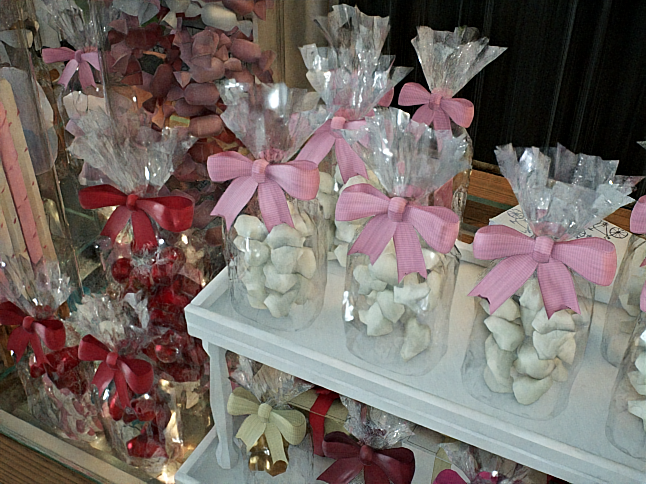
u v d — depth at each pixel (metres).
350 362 0.454
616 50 2.266
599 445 0.405
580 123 2.391
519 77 2.450
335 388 0.447
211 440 0.575
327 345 0.465
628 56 2.256
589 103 2.334
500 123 2.588
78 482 0.576
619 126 2.371
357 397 0.442
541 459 0.399
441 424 0.420
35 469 0.585
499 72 2.463
